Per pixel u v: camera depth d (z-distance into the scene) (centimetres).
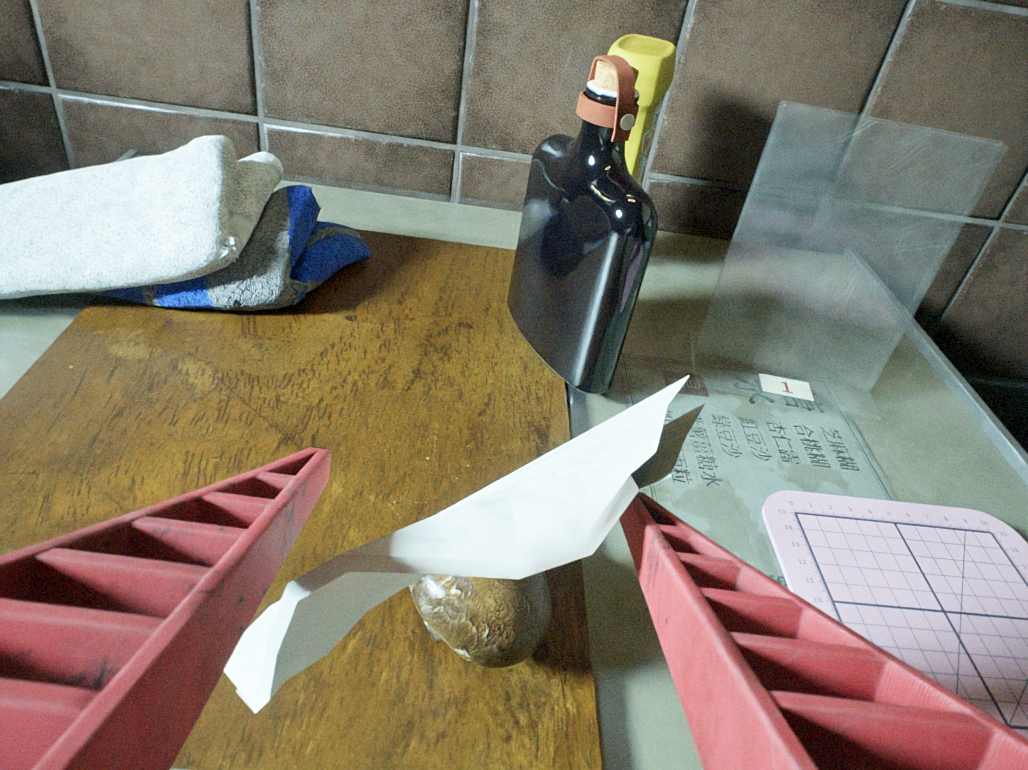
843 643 8.9
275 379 36.8
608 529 11.3
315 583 10.8
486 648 23.1
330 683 24.4
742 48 52.7
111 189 40.1
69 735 5.2
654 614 10.6
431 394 37.6
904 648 28.7
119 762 5.7
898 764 7.3
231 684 23.9
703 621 8.7
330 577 10.8
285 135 56.6
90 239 38.4
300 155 57.5
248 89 54.5
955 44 52.5
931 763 7.3
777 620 9.5
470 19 51.8
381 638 26.0
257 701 12.9
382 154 57.5
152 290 39.5
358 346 40.1
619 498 11.5
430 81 54.1
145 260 38.0
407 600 27.4
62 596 7.8
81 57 53.1
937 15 51.4
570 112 55.5
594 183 35.0
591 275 35.9
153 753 6.4
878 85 54.4
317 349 39.3
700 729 8.3
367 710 23.8
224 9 51.2
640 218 33.5
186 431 32.9
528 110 55.4
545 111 55.5
